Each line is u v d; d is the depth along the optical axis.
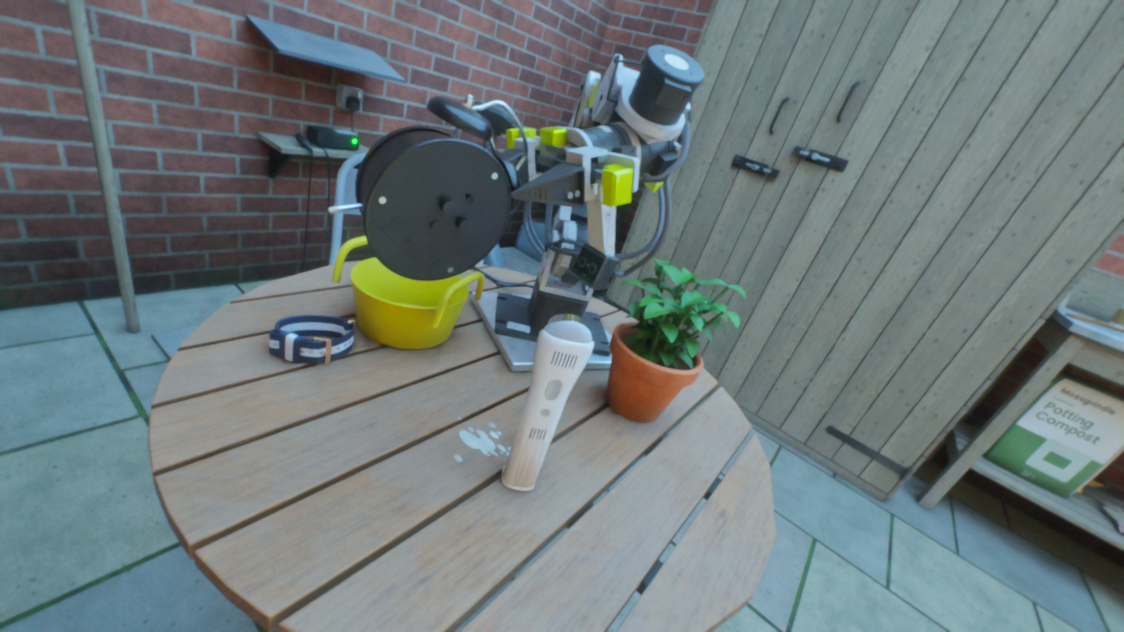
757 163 1.855
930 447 1.690
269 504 0.350
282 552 0.322
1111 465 1.873
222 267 1.814
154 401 0.403
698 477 0.522
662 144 0.462
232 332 0.512
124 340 1.429
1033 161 1.392
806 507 1.663
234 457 0.377
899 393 1.716
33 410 1.138
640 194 2.903
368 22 1.786
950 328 1.588
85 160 1.379
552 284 0.672
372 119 1.984
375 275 0.629
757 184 1.873
